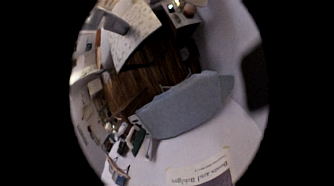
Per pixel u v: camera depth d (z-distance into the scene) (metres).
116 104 1.557
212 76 0.313
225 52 0.343
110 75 1.248
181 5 0.327
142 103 0.922
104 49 0.514
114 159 0.260
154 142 0.549
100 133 0.741
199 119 0.417
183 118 0.415
